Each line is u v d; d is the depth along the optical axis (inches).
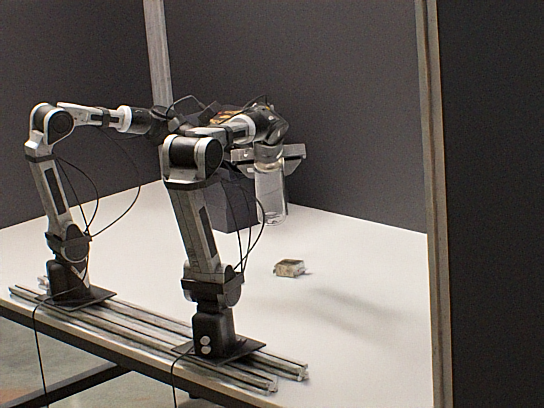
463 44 75.66
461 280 79.39
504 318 83.24
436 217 78.62
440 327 80.81
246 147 114.40
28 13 135.72
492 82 78.13
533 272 84.57
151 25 145.73
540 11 80.31
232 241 129.28
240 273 99.35
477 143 78.12
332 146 133.13
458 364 80.73
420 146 124.75
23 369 170.81
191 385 101.45
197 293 99.26
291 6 131.74
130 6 144.63
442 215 77.84
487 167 79.20
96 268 124.42
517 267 83.21
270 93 137.45
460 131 76.82
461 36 75.42
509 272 82.70
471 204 78.74
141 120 112.40
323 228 131.14
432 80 75.53
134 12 145.16
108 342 107.42
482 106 77.85
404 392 94.34
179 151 95.20
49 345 178.14
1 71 134.76
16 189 138.64
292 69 134.15
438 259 79.47
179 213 96.04
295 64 133.64
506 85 79.14
